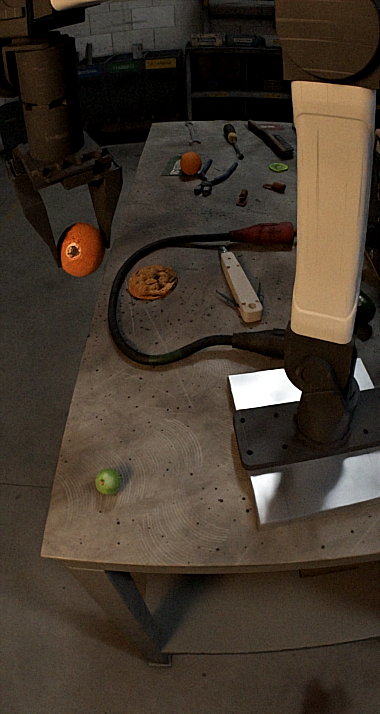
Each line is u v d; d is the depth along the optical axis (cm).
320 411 39.2
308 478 43.0
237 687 98.0
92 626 110.5
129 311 63.8
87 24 308.6
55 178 34.9
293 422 46.6
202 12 304.3
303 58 20.3
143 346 58.8
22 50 28.6
